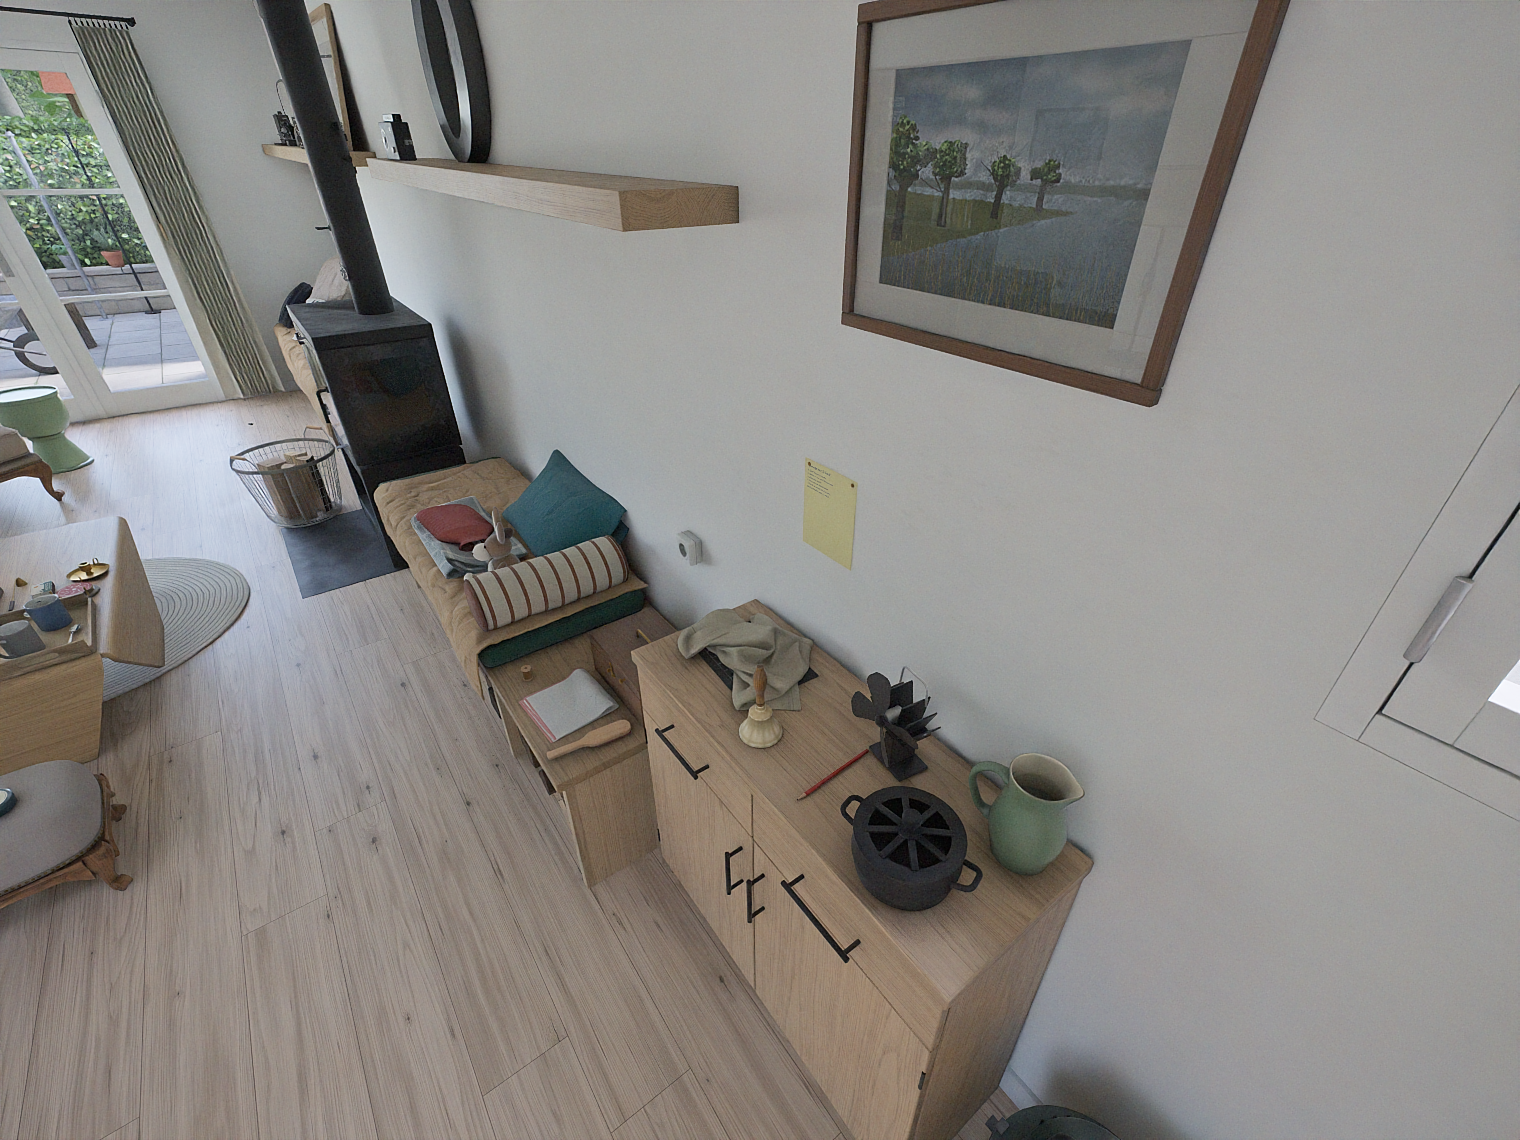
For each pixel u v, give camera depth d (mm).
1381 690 696
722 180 1271
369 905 1841
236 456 3331
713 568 1827
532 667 1980
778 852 1197
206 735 2364
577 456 2410
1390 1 546
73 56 4207
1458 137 540
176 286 4890
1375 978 795
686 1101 1469
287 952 1739
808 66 1024
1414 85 549
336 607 3002
